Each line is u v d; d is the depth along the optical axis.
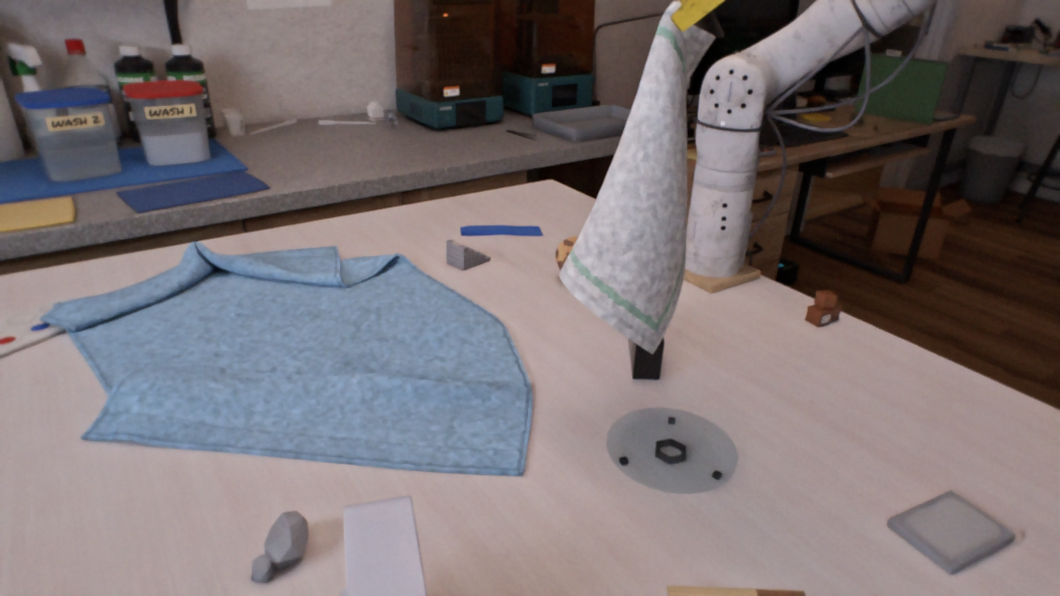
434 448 0.719
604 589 0.573
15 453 0.701
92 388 0.803
